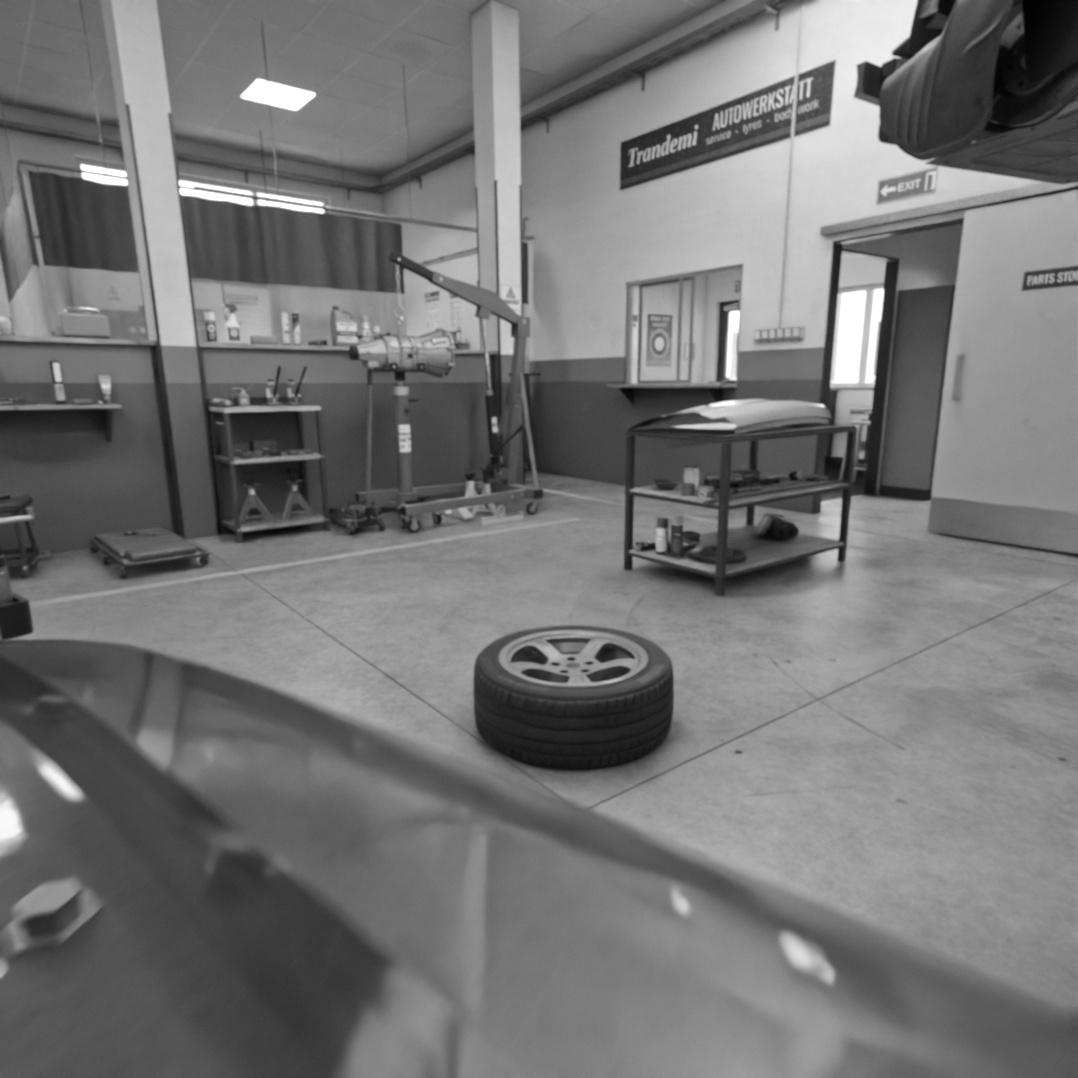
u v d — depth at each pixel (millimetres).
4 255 7861
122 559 4124
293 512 5244
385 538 5030
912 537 4952
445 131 8773
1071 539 4425
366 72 7131
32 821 234
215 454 5102
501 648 2326
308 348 5384
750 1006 104
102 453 4734
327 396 5569
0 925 181
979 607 3445
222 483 5208
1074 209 4211
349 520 5127
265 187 8879
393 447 5975
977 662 2784
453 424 6287
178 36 6444
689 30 6144
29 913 171
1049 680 2622
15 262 6885
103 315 4650
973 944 1413
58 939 171
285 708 269
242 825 158
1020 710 2387
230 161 9462
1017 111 2054
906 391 6394
